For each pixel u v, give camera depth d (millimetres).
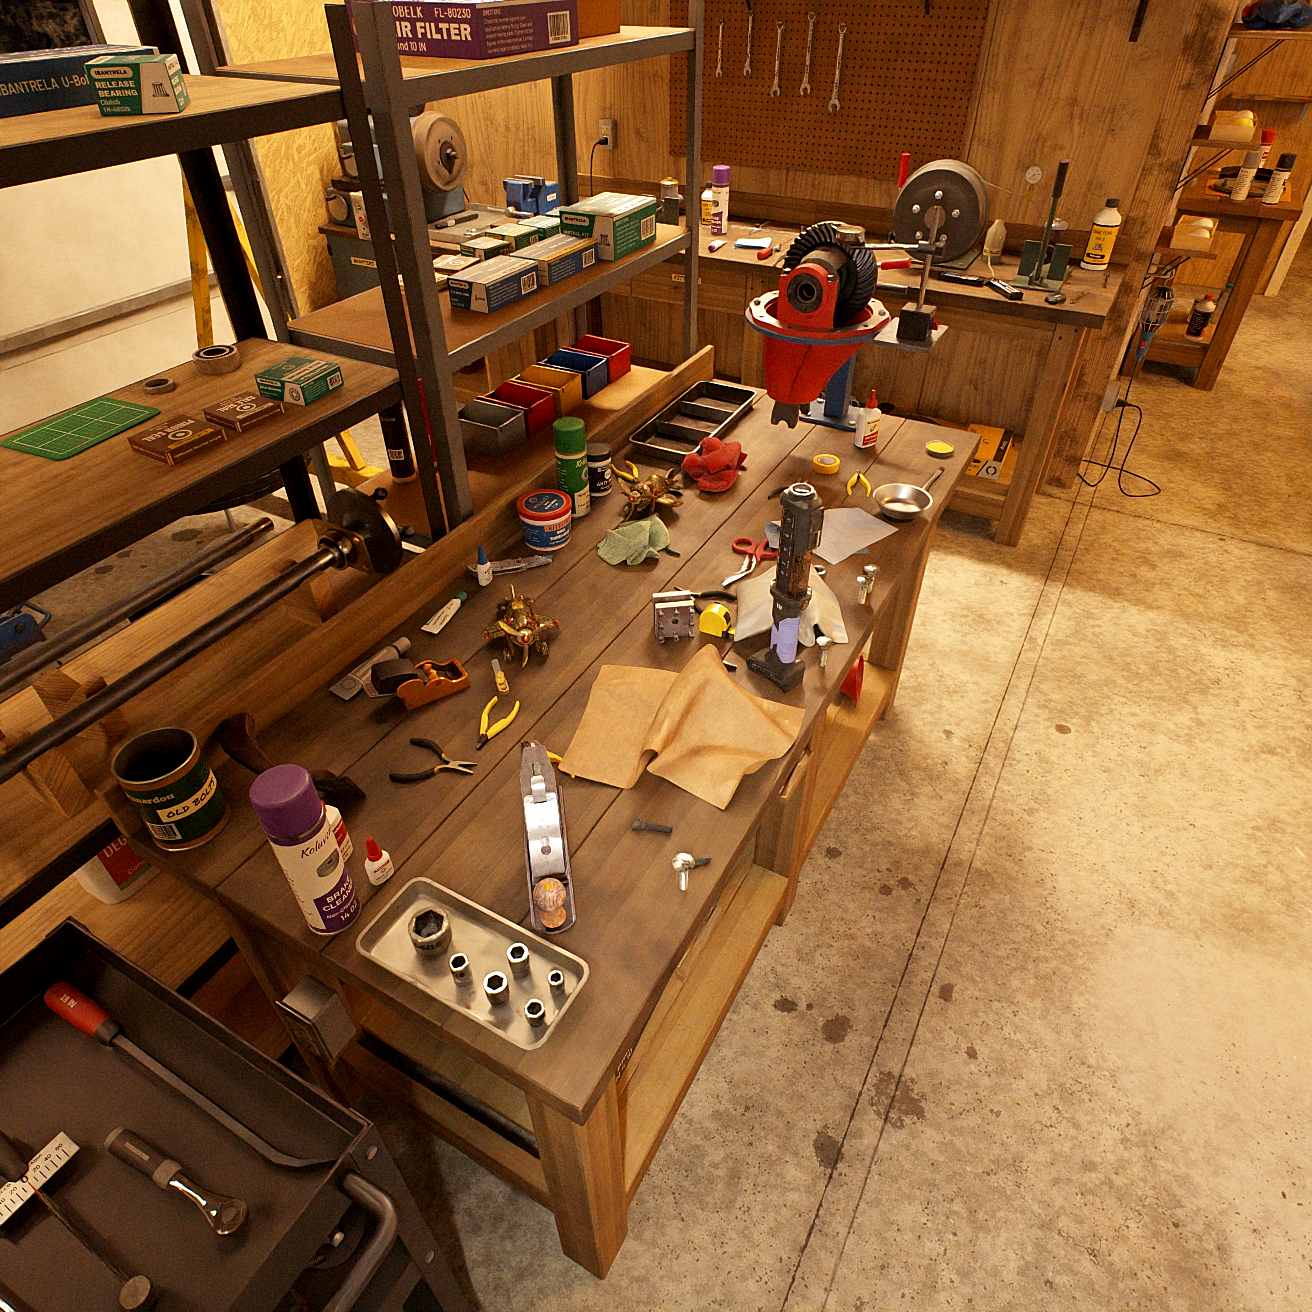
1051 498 3594
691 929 1070
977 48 2929
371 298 1729
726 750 1274
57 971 1102
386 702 1372
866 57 3100
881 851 2218
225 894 1099
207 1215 880
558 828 1099
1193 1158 1658
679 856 1074
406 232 1335
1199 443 3969
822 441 2067
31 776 1162
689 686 1266
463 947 1037
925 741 2519
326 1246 1178
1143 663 2780
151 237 3466
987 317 2894
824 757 2200
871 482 1911
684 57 3397
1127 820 2289
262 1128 963
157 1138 956
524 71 1441
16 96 991
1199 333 4391
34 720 1346
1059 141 2984
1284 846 2221
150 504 1106
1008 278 2966
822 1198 1610
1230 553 3267
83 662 1454
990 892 2121
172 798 1094
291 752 1289
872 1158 1667
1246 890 2120
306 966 1466
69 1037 1045
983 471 3312
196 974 1427
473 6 1373
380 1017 1679
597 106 3700
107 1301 842
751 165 3528
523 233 1960
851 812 2317
